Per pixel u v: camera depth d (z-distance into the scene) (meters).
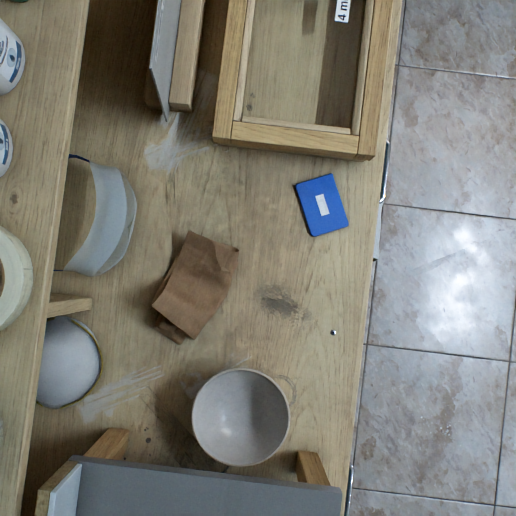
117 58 0.778
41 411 0.760
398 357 1.617
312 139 0.715
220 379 0.725
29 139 0.532
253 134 0.716
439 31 1.652
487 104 1.644
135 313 0.765
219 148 0.773
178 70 0.737
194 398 0.761
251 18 0.726
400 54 1.650
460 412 1.612
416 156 1.639
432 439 1.609
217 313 0.765
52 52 0.535
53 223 0.530
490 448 1.608
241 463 0.702
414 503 1.602
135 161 0.773
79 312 0.765
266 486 0.601
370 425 1.610
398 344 1.619
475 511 1.601
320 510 0.600
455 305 1.623
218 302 0.752
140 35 0.779
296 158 0.773
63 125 0.532
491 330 1.620
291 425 0.759
